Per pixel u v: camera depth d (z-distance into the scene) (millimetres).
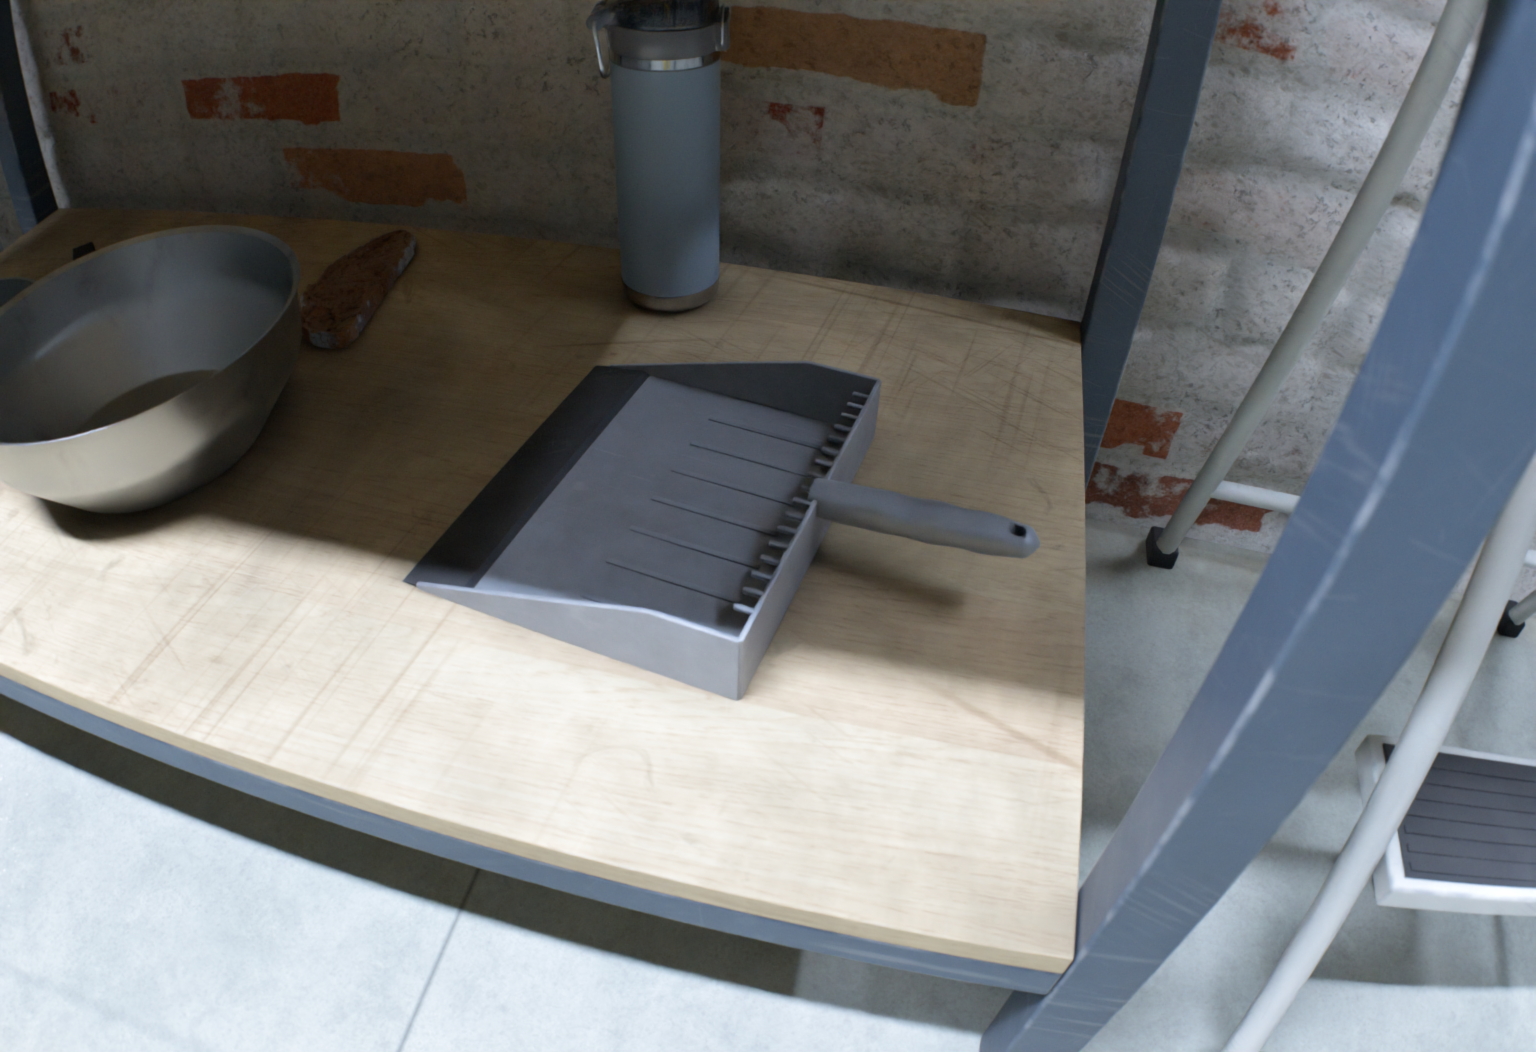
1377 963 638
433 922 650
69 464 498
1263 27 636
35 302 613
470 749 480
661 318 774
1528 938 638
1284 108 673
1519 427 194
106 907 623
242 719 481
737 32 737
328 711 490
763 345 752
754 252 881
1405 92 631
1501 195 163
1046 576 586
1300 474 894
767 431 667
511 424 669
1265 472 905
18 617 517
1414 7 583
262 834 686
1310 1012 614
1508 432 196
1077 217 785
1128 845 376
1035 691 523
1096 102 708
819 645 540
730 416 679
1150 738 793
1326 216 720
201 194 950
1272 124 682
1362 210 527
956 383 728
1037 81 709
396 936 640
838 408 668
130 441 508
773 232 854
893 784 478
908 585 576
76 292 641
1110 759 777
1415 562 228
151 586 544
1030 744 498
